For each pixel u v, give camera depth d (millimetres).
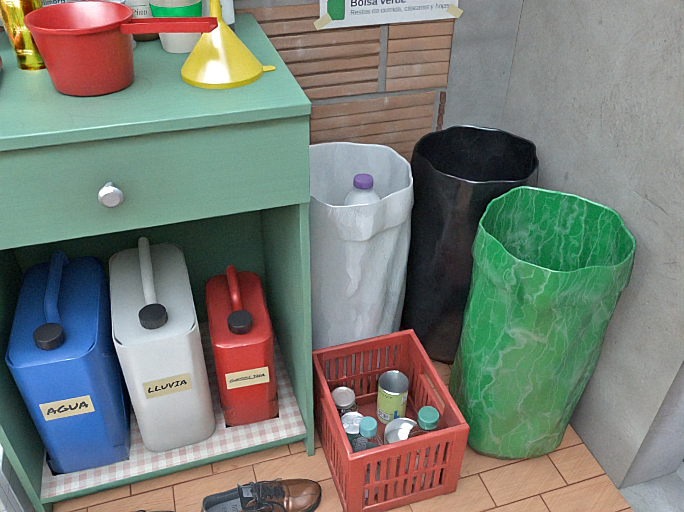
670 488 1303
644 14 1013
